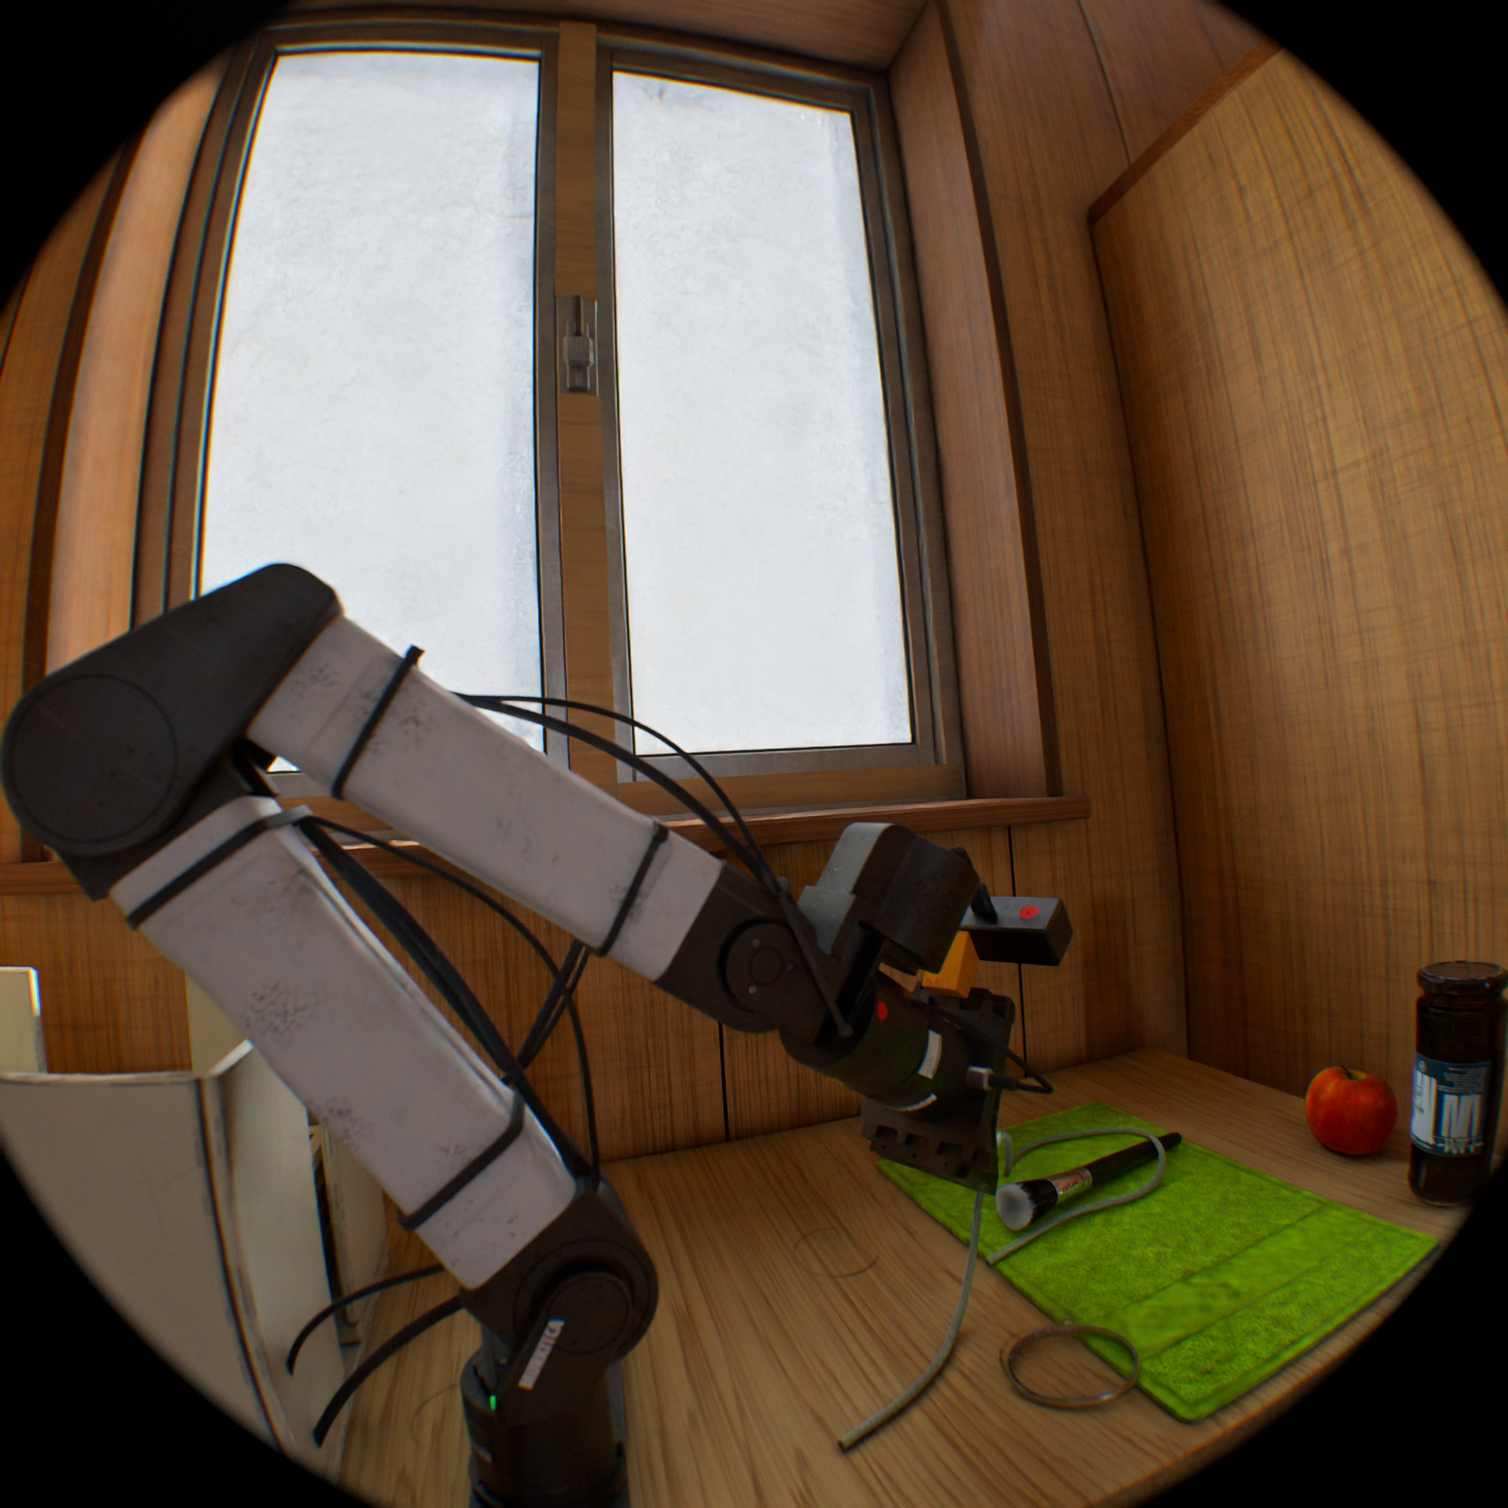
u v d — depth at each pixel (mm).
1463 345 489
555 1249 267
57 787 211
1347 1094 497
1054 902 412
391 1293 432
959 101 841
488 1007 611
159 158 622
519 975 620
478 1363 282
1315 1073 652
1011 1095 701
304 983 253
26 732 208
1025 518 796
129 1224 228
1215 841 774
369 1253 416
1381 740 595
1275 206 638
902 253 974
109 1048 522
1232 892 753
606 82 899
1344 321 592
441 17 822
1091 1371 335
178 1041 539
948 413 919
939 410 939
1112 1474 262
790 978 310
